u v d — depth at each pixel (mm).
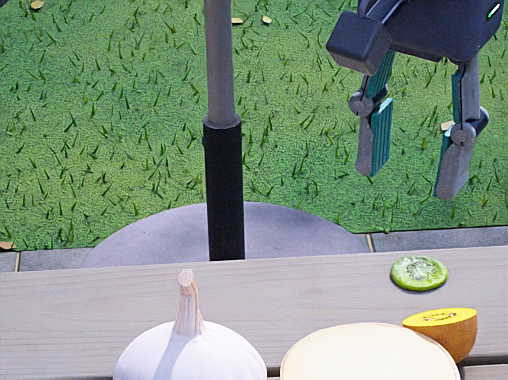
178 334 944
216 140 2119
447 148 850
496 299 1103
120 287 1127
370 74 748
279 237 2371
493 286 1117
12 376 1039
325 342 1009
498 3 806
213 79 2074
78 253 2484
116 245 2374
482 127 846
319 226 2406
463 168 860
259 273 1139
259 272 1140
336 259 1152
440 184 863
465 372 1031
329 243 2361
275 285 1125
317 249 2343
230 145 2125
